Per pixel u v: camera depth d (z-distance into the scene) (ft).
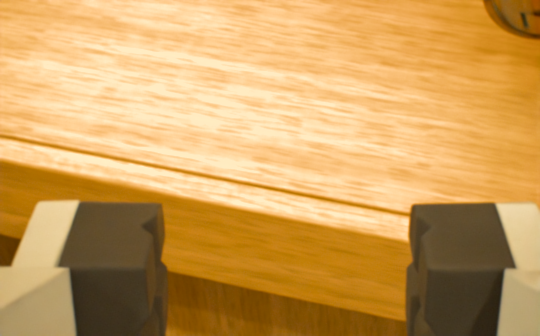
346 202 0.819
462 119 0.858
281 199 0.820
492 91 0.875
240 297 1.030
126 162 0.852
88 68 0.915
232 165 0.843
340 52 0.910
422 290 0.397
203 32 0.933
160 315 0.436
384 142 0.848
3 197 0.905
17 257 0.389
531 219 0.412
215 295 1.041
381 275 0.838
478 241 0.399
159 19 0.946
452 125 0.855
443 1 0.941
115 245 0.397
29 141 0.873
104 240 0.400
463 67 0.892
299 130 0.861
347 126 0.860
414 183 0.823
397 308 0.868
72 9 0.960
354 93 0.881
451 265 0.385
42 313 0.375
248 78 0.898
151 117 0.877
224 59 0.912
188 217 0.850
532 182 0.817
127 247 0.396
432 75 0.889
